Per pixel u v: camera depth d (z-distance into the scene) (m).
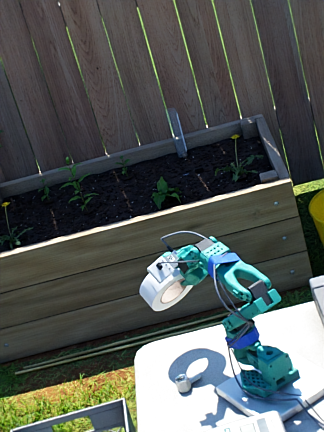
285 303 3.421
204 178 3.630
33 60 3.835
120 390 3.220
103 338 3.534
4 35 3.787
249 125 3.832
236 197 3.318
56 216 3.678
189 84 3.912
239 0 3.776
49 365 3.444
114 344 3.454
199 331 2.042
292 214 3.357
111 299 3.465
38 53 3.824
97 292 3.450
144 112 3.952
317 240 3.756
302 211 3.995
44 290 3.435
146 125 3.976
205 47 3.849
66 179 3.954
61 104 3.919
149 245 3.380
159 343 2.041
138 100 3.928
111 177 3.865
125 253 3.389
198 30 3.818
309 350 1.883
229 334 1.798
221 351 1.957
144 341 3.418
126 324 3.513
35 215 3.731
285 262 3.437
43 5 3.745
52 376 3.399
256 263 3.436
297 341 1.919
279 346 1.920
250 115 3.982
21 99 3.901
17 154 4.001
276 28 3.832
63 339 3.526
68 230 3.541
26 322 3.491
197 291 3.469
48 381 3.377
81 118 3.949
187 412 1.811
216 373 1.895
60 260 3.387
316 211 3.515
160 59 3.862
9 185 3.952
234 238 3.386
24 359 3.548
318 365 1.833
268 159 3.634
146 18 3.788
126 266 3.411
